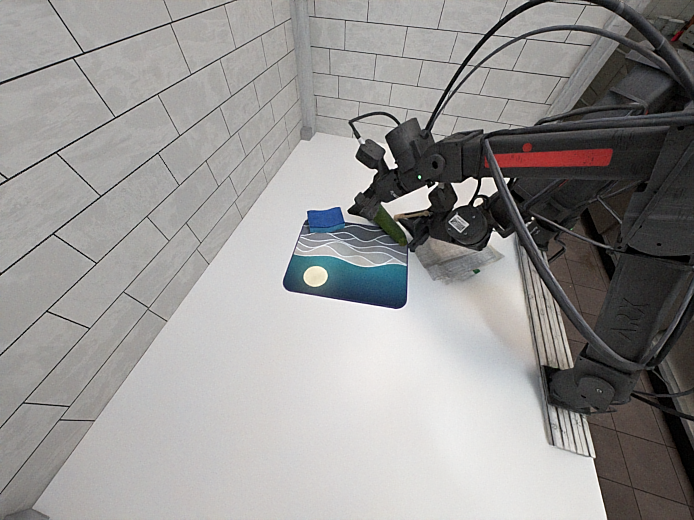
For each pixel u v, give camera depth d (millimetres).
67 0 271
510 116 773
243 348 495
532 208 416
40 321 316
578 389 373
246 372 469
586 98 2063
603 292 1479
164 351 488
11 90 249
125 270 409
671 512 924
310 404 441
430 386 463
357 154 467
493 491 379
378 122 899
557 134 256
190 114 458
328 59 785
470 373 477
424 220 582
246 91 591
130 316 438
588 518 363
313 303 556
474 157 331
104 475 379
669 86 294
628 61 321
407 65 742
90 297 367
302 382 462
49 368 338
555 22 594
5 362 293
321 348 499
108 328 405
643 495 951
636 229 229
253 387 455
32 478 349
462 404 446
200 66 454
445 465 396
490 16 616
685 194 196
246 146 642
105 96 326
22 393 316
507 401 451
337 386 459
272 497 369
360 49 742
